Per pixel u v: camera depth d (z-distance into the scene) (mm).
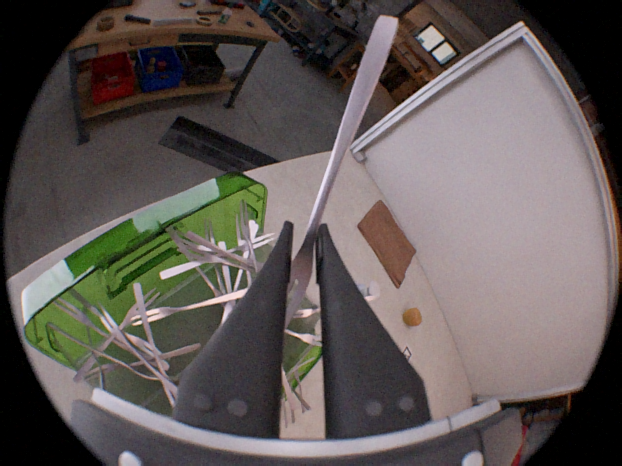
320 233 99
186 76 1304
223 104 1709
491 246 712
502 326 760
